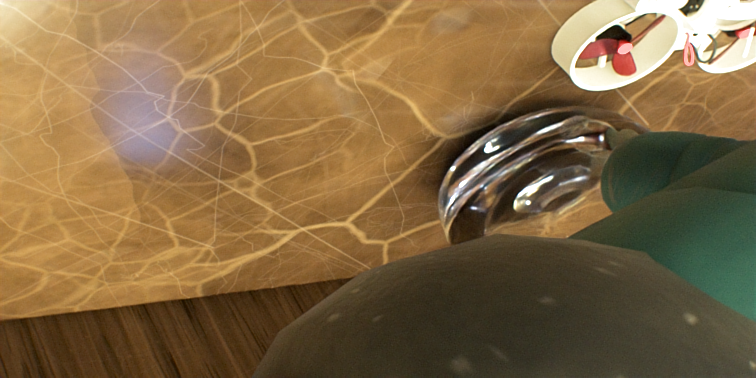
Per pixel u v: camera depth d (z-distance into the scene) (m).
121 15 0.244
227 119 0.294
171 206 0.321
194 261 0.354
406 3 0.280
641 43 0.340
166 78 0.269
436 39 0.299
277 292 0.397
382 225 0.383
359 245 0.389
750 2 0.301
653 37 0.336
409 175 0.359
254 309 0.386
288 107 0.300
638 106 0.379
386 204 0.371
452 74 0.317
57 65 0.249
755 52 0.359
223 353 0.364
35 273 0.323
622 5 0.308
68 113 0.266
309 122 0.310
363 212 0.369
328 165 0.334
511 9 0.300
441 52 0.305
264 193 0.334
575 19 0.313
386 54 0.296
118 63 0.257
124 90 0.267
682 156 0.097
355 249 0.391
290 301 0.395
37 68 0.248
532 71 0.332
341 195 0.354
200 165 0.308
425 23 0.290
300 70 0.288
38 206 0.295
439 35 0.298
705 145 0.096
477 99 0.334
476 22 0.299
